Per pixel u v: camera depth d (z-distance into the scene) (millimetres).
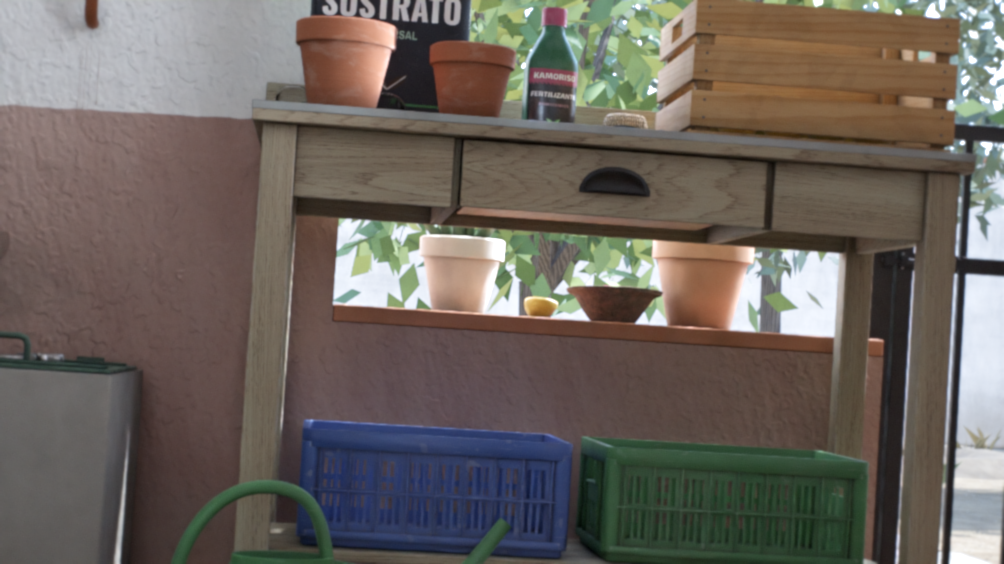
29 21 3164
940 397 2778
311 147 2715
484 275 3308
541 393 3229
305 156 2713
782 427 3268
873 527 3385
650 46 8288
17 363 2729
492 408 3221
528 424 3226
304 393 3191
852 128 2822
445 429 3082
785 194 2779
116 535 2886
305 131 2714
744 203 2768
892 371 3396
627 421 3242
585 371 3238
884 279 3399
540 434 3097
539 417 3228
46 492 2667
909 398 2807
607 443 3107
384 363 3205
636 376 3246
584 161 2748
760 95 2810
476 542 2792
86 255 3163
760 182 2772
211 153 3187
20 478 2664
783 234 3205
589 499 3014
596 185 2726
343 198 2717
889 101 3102
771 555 2834
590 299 3293
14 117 3158
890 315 3399
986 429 14096
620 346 3245
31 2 3165
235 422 3179
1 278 3149
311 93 2788
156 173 3178
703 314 3330
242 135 3193
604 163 2750
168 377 3171
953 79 2838
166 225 3177
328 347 3197
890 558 3387
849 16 2826
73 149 3166
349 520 2782
